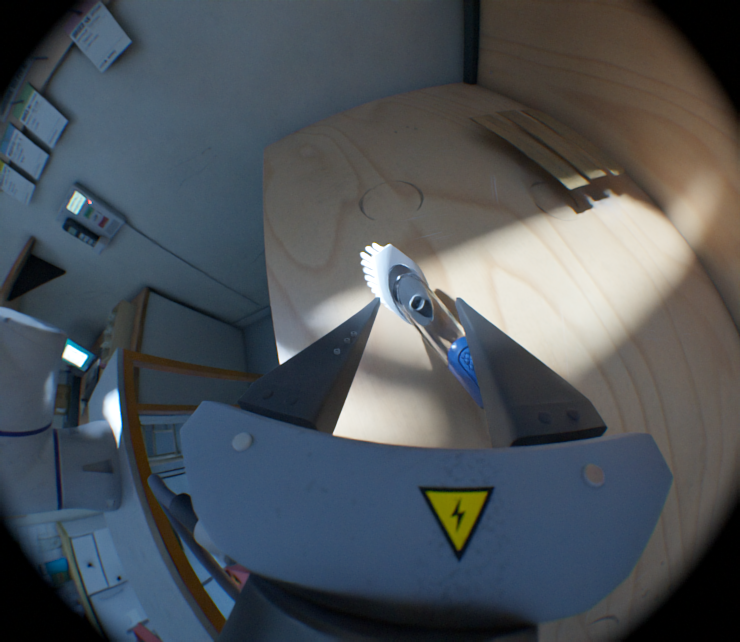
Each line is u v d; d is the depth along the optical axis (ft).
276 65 1.012
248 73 0.987
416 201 0.827
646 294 0.436
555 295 0.557
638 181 0.556
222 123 1.256
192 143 1.270
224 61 0.825
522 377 0.211
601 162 0.559
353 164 1.037
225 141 1.409
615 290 0.489
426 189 0.842
